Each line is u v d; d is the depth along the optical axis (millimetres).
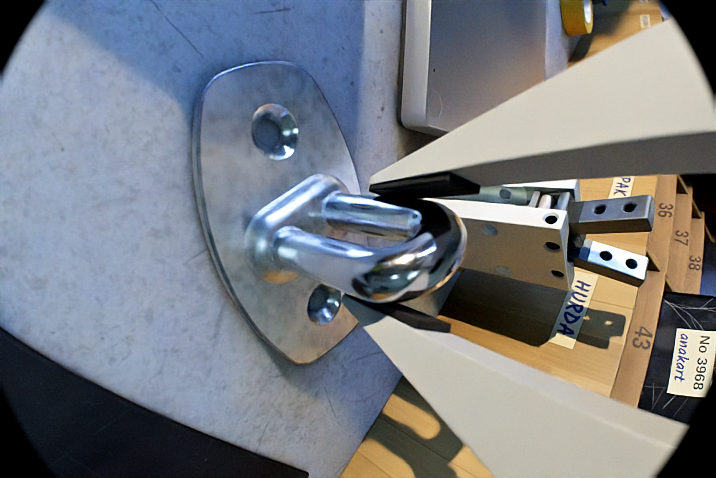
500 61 166
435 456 135
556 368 137
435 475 130
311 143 105
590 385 126
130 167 76
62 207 67
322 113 107
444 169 66
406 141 146
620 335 133
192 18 80
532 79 200
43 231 65
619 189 182
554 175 54
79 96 66
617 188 183
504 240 126
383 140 136
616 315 139
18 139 59
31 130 61
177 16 77
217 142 85
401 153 145
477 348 59
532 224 111
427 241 67
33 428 63
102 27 67
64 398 69
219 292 96
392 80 135
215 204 87
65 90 64
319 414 132
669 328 143
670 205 180
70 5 60
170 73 79
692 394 116
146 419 83
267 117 97
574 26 282
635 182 180
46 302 67
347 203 97
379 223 88
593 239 170
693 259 191
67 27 61
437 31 125
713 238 209
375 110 130
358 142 126
